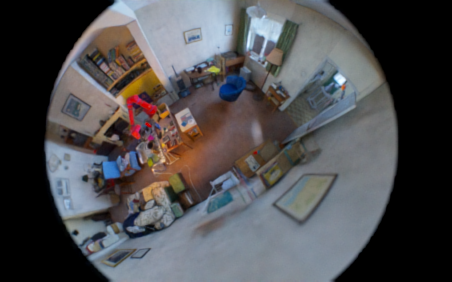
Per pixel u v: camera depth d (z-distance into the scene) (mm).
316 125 1182
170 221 1324
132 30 515
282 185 819
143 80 1754
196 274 232
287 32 839
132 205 1444
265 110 2631
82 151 1174
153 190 1543
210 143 2391
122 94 1599
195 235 718
